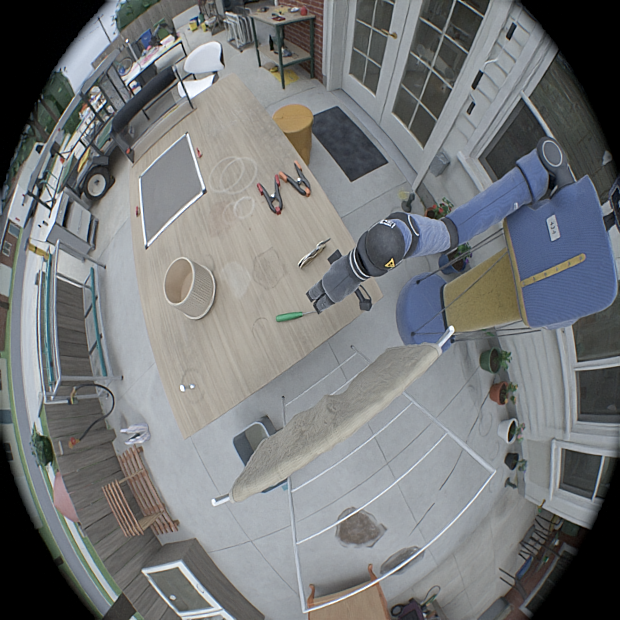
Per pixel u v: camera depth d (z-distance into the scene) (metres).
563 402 0.673
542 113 1.059
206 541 1.314
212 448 1.455
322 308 0.510
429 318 1.402
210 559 1.266
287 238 0.756
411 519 1.354
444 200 1.346
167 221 0.769
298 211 0.770
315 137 1.819
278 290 0.731
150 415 1.476
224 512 1.374
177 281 0.664
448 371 1.527
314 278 0.736
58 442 0.612
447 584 1.152
